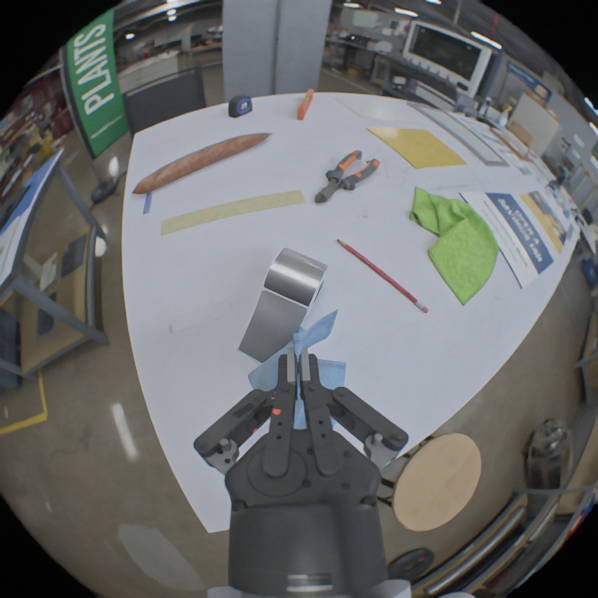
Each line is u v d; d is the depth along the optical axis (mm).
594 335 1263
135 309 305
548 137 1607
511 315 359
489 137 831
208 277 334
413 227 408
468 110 943
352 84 3148
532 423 1092
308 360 180
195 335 301
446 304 351
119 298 1229
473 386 301
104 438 899
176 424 254
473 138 718
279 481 102
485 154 658
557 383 1227
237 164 439
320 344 311
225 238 362
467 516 840
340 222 393
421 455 502
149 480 860
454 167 542
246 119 532
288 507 74
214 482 231
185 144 472
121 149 1905
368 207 415
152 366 278
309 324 320
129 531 661
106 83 768
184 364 285
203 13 5707
